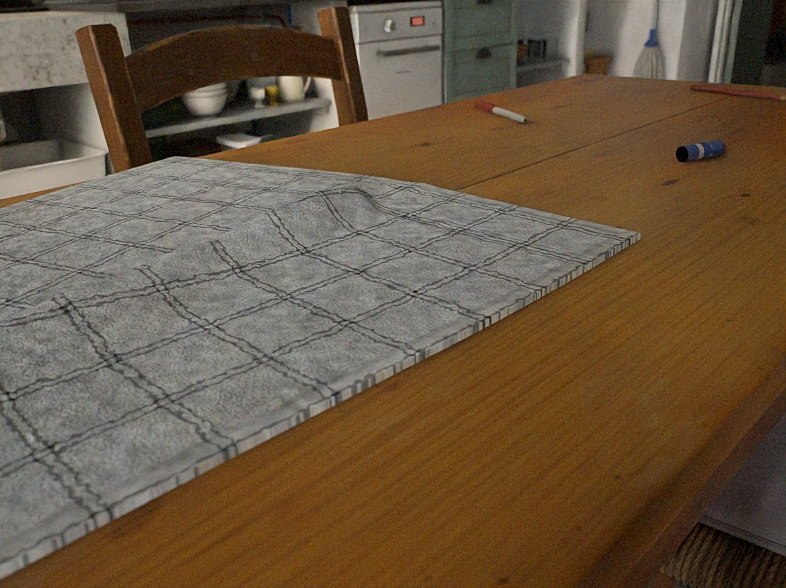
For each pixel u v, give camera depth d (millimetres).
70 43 1919
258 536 234
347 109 1145
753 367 322
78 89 2142
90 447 274
